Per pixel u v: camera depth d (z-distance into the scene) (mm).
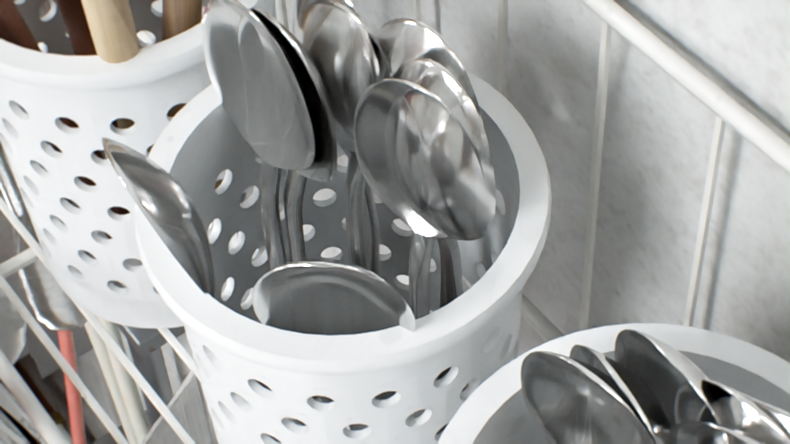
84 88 493
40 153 536
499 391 417
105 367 1198
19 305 616
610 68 494
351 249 508
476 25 551
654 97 482
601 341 425
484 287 437
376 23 616
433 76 419
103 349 1181
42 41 596
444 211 443
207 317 434
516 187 468
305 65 431
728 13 432
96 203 548
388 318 431
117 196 543
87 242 568
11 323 891
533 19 518
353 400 449
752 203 467
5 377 596
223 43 463
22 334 900
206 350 465
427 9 575
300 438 469
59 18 597
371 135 447
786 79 425
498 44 520
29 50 497
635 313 561
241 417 477
